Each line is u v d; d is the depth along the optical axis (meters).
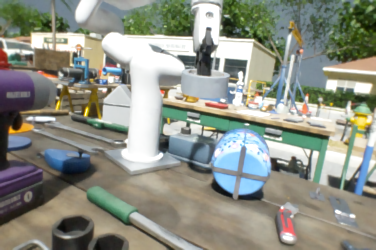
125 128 1.040
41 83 0.439
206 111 2.149
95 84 3.490
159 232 0.395
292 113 2.686
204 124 2.200
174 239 0.380
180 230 0.451
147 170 0.690
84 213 0.465
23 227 0.407
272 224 0.505
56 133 0.953
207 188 0.637
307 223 0.524
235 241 0.438
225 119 2.097
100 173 0.649
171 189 0.608
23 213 0.443
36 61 5.644
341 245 0.461
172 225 0.463
